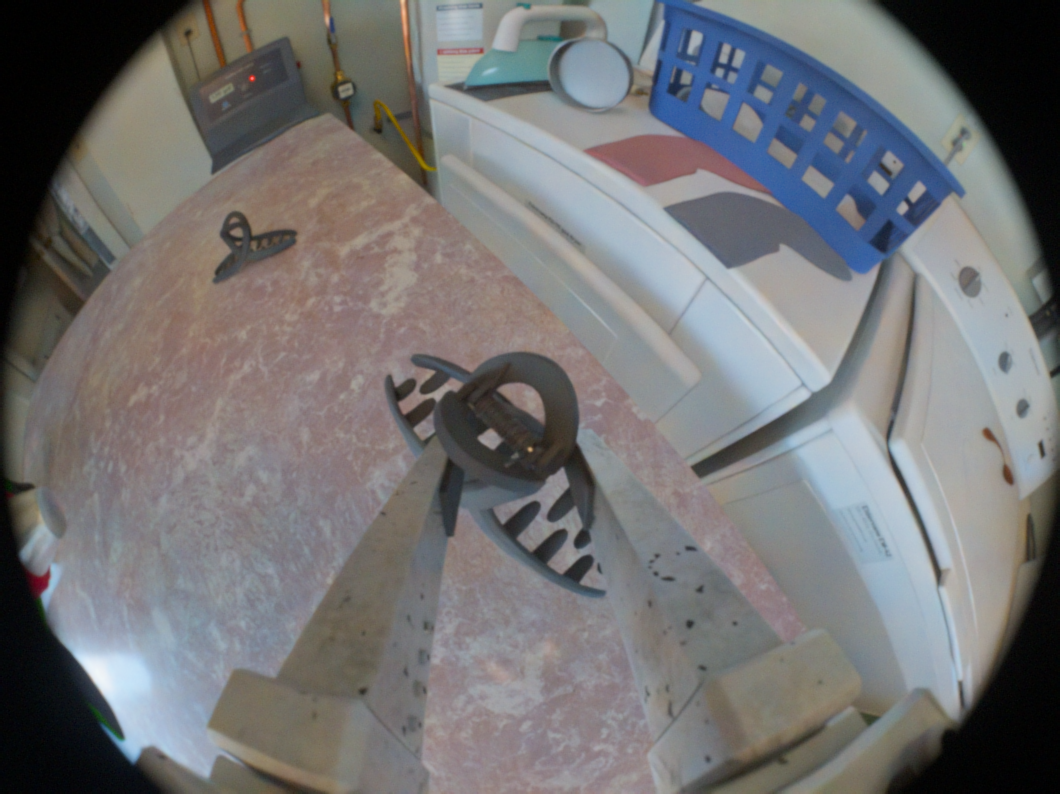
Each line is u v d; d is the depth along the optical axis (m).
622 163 0.291
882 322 0.263
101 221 0.396
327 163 0.390
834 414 0.234
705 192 0.296
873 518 0.220
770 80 0.369
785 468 0.313
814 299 0.254
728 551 0.230
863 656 0.267
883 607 0.225
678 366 0.347
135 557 0.171
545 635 0.204
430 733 0.167
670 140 0.333
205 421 0.236
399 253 0.314
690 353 0.357
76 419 0.204
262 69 0.434
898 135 0.123
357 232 0.326
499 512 0.233
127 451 0.209
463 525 0.228
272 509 0.217
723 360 0.321
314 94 0.752
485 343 0.281
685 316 0.333
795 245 0.278
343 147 0.409
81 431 0.200
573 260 0.390
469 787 0.149
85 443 0.197
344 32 0.590
